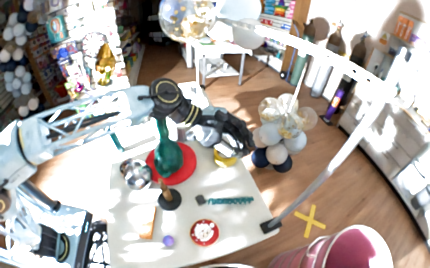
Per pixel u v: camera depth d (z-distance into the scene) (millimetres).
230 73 2705
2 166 108
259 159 1409
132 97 288
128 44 3360
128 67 2747
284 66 3286
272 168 1540
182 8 370
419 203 879
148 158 655
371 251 454
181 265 388
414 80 1055
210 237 445
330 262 721
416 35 754
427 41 679
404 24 846
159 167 589
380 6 1106
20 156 135
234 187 598
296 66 2815
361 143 1715
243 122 467
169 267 378
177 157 592
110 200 511
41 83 1873
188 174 614
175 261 393
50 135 198
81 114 265
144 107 300
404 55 84
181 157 614
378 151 1461
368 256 464
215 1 2508
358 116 1702
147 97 298
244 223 497
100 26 1305
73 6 947
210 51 2184
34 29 994
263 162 1406
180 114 361
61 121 235
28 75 1363
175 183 583
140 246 412
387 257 353
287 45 2914
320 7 2129
